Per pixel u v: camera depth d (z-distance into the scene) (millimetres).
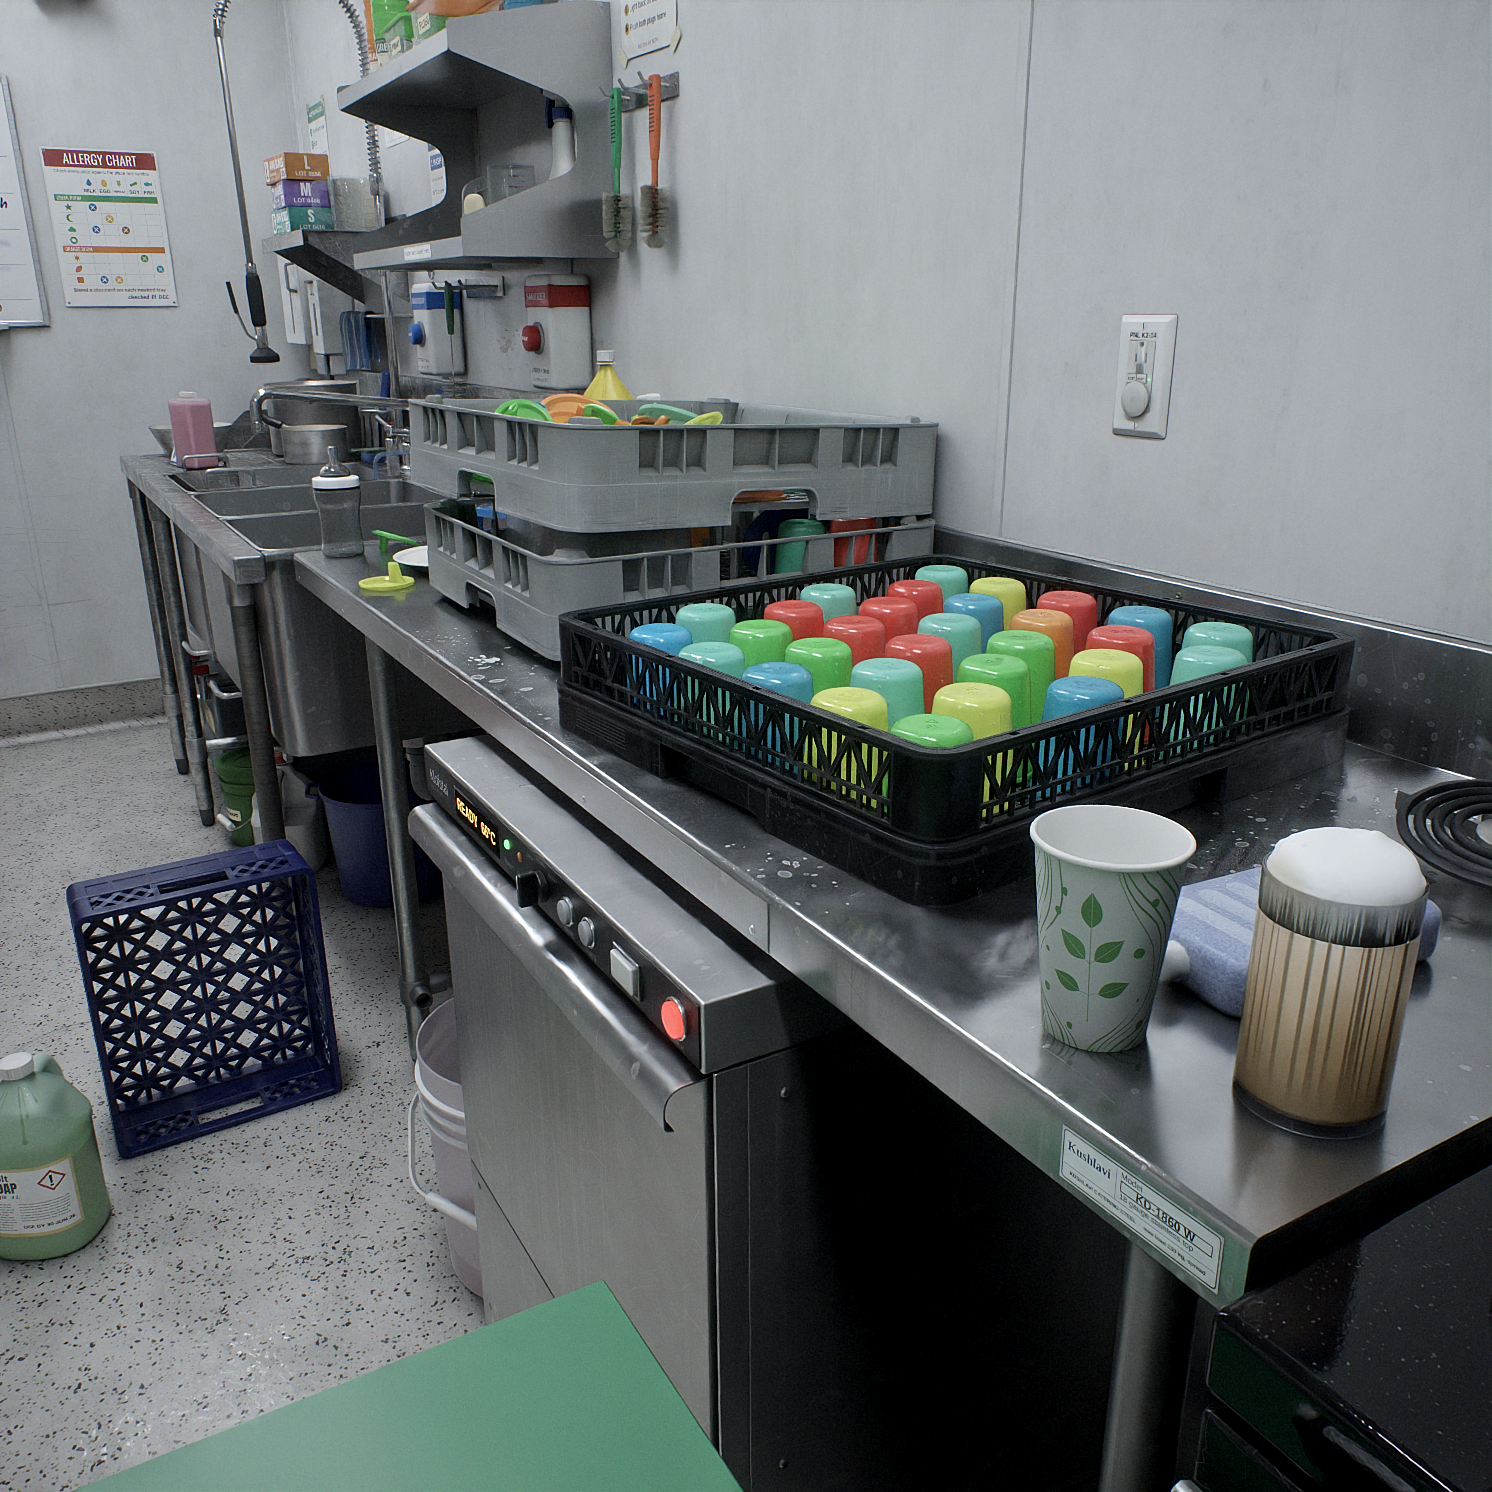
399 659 1542
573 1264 1186
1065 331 1326
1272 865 570
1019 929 772
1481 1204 548
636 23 1990
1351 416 1064
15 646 3932
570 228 2128
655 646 1074
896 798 801
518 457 1354
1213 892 737
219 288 3934
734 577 1460
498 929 1102
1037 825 648
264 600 2093
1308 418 1099
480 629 1518
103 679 4084
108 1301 1731
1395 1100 603
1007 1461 1150
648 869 1019
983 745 786
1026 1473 1171
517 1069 1237
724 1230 888
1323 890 543
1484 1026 664
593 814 1066
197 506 2521
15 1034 2378
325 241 3104
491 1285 1510
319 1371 1613
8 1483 1462
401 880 2110
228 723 3379
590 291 2309
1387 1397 451
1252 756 969
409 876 2114
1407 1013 677
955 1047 669
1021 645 1039
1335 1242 549
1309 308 1081
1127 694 982
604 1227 1087
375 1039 2350
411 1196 1931
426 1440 678
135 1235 1855
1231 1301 500
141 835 3284
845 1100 912
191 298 3904
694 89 1879
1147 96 1187
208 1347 1652
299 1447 675
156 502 2820
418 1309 1712
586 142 2101
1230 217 1132
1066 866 612
